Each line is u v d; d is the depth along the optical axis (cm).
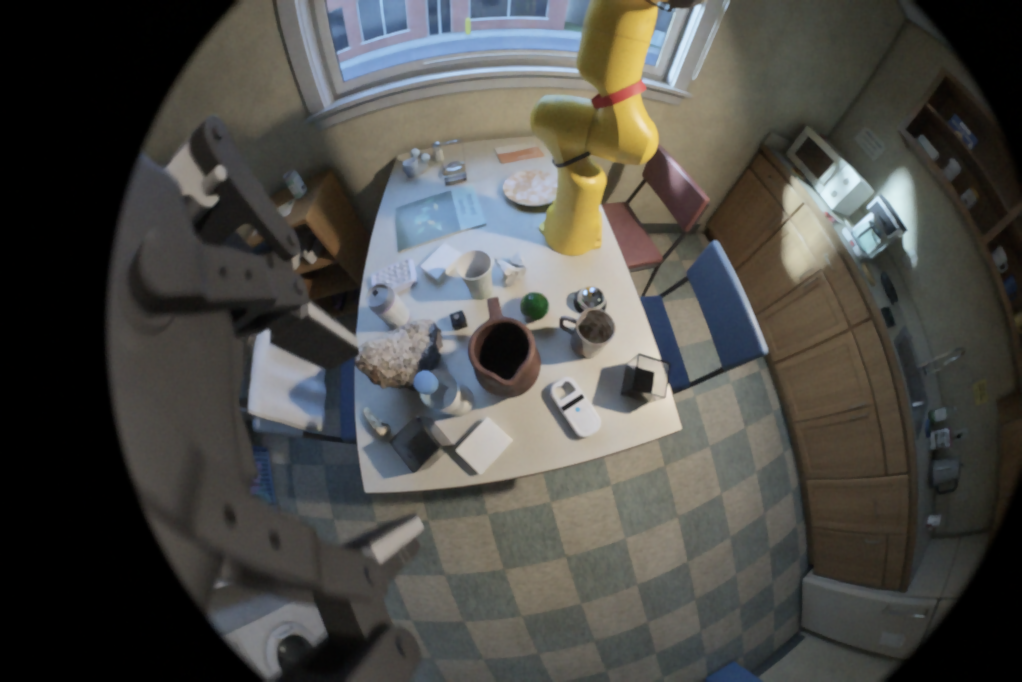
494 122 85.4
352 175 80.3
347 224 89.0
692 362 146.8
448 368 53.5
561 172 49.4
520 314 61.1
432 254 61.3
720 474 122.1
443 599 75.6
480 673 55.1
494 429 48.2
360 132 65.4
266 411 34.1
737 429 134.1
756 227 139.3
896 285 83.1
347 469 92.5
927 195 47.1
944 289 49.9
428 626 65.3
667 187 96.0
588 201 54.7
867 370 79.5
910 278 73.0
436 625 66.8
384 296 45.3
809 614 67.0
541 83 73.3
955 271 40.4
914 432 49.7
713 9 43.5
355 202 93.2
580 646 73.0
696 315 160.6
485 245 67.5
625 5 17.9
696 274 82.0
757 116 94.2
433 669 49.6
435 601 74.0
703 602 88.3
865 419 79.1
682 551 102.4
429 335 49.4
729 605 86.6
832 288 97.8
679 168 86.3
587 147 42.3
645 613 85.0
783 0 29.4
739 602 87.2
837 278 92.5
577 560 96.3
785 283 127.3
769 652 61.8
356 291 120.1
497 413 51.6
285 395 42.6
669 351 93.8
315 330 6.5
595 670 64.7
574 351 59.7
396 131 72.8
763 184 123.9
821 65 53.9
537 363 45.8
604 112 35.8
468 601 78.0
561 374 57.1
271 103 30.7
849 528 72.3
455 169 79.2
